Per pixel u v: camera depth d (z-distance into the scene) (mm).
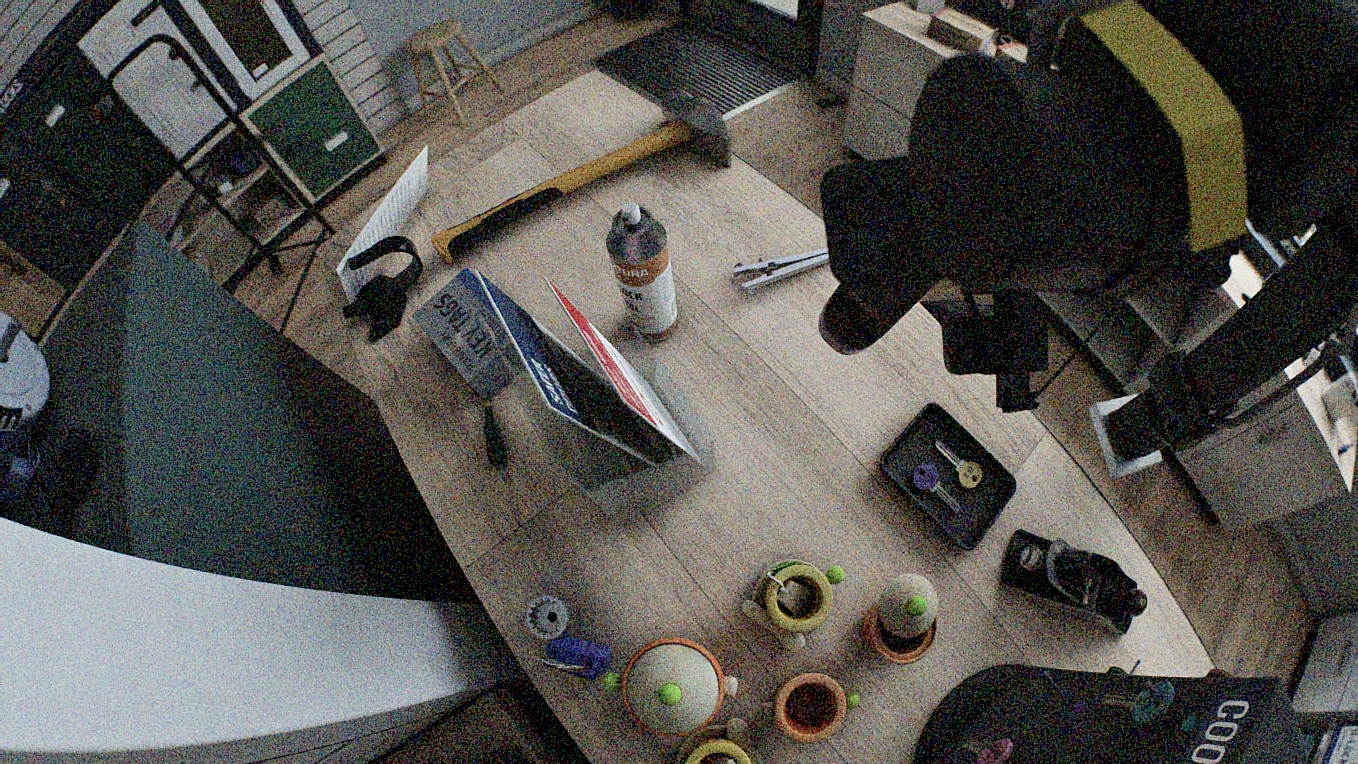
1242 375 199
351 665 280
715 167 590
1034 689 275
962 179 104
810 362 475
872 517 413
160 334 369
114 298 347
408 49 1819
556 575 430
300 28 1357
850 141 1651
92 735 86
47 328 1253
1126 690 185
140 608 150
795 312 498
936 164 114
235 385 476
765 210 553
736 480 442
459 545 451
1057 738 208
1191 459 1020
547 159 636
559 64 2284
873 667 365
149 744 110
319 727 218
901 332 475
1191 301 1001
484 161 655
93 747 83
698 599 408
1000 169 88
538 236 581
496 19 2174
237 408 456
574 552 436
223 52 1206
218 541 317
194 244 1933
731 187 573
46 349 361
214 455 374
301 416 602
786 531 419
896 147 1486
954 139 103
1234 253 84
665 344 502
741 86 2014
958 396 442
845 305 288
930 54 1101
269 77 1426
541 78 2248
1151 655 308
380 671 305
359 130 1898
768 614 379
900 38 1141
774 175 1774
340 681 259
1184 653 296
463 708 446
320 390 716
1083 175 75
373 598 365
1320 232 100
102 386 296
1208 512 1040
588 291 539
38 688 74
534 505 457
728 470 446
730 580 410
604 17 2462
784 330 491
